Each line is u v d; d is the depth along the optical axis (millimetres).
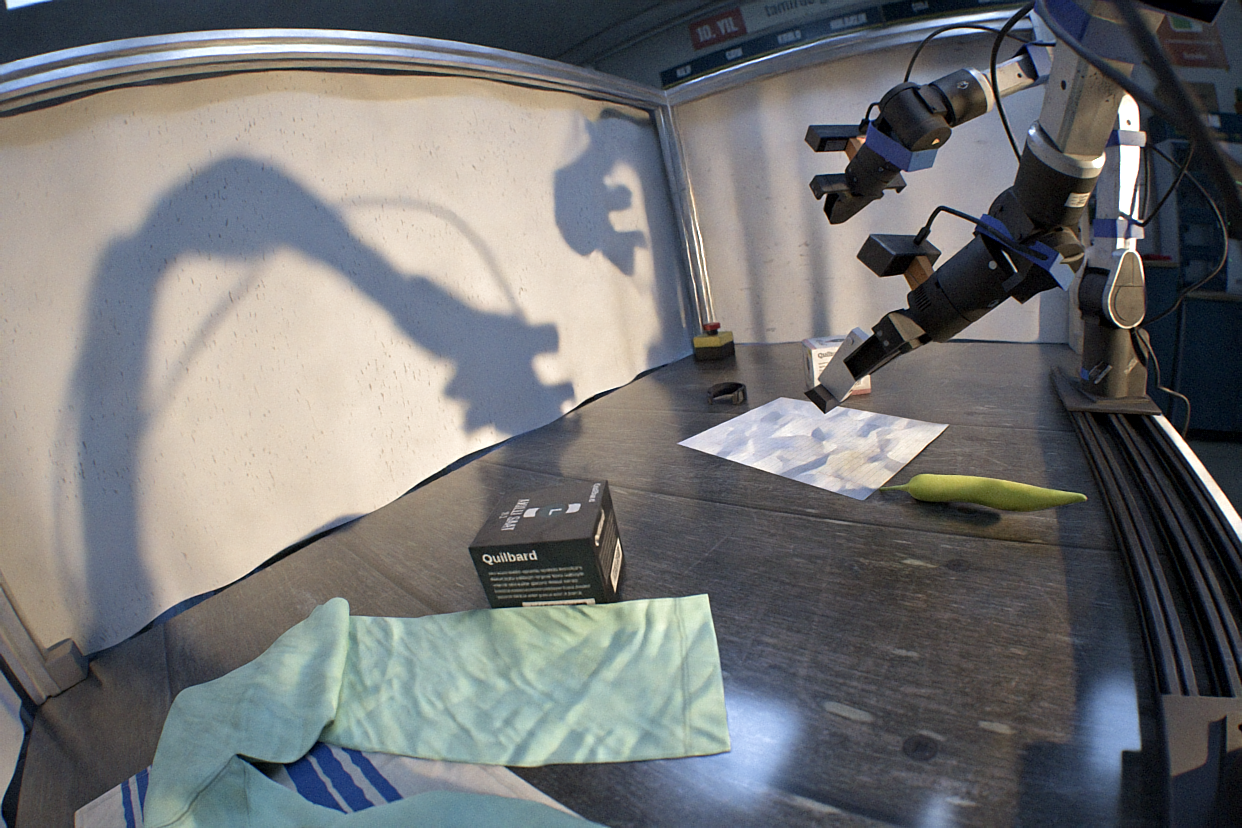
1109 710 147
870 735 200
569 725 249
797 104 902
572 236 907
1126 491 270
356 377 593
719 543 408
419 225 669
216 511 456
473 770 224
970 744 172
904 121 412
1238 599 140
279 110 459
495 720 258
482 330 762
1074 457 375
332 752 235
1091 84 153
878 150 468
